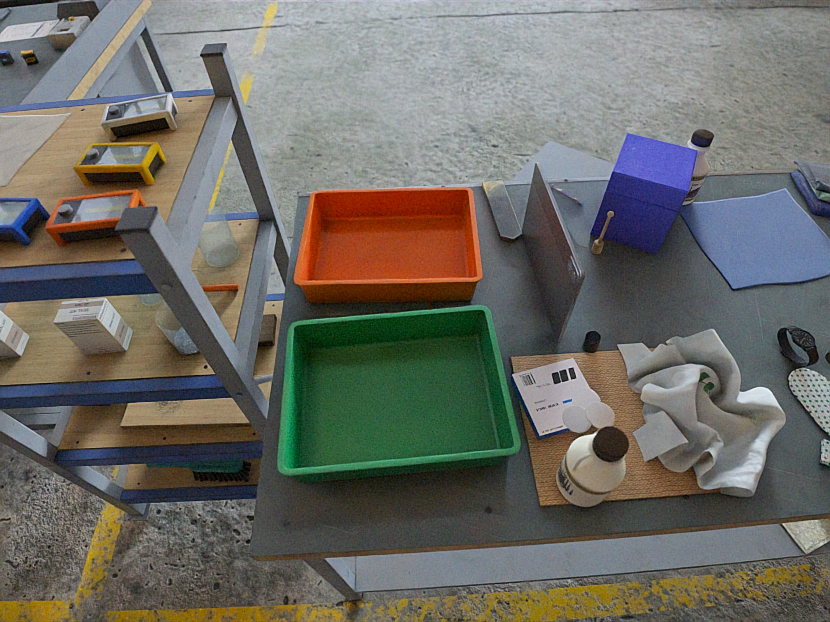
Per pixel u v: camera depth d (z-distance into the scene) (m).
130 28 1.795
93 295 0.675
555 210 0.829
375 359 0.873
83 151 0.826
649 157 0.949
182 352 0.947
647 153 0.958
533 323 0.917
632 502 0.712
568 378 0.817
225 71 0.884
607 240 1.045
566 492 0.695
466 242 1.039
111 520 1.517
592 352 0.866
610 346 0.880
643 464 0.742
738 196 1.122
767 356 0.857
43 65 1.572
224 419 1.181
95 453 1.158
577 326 0.909
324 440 0.782
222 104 0.905
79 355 0.949
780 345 0.861
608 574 1.231
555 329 0.885
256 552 0.686
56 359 0.945
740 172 1.175
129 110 0.840
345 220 1.099
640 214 0.963
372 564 1.264
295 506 0.724
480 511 0.712
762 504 0.702
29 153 0.827
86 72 1.524
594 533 0.688
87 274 0.647
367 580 1.241
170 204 0.729
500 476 0.743
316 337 0.866
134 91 1.984
